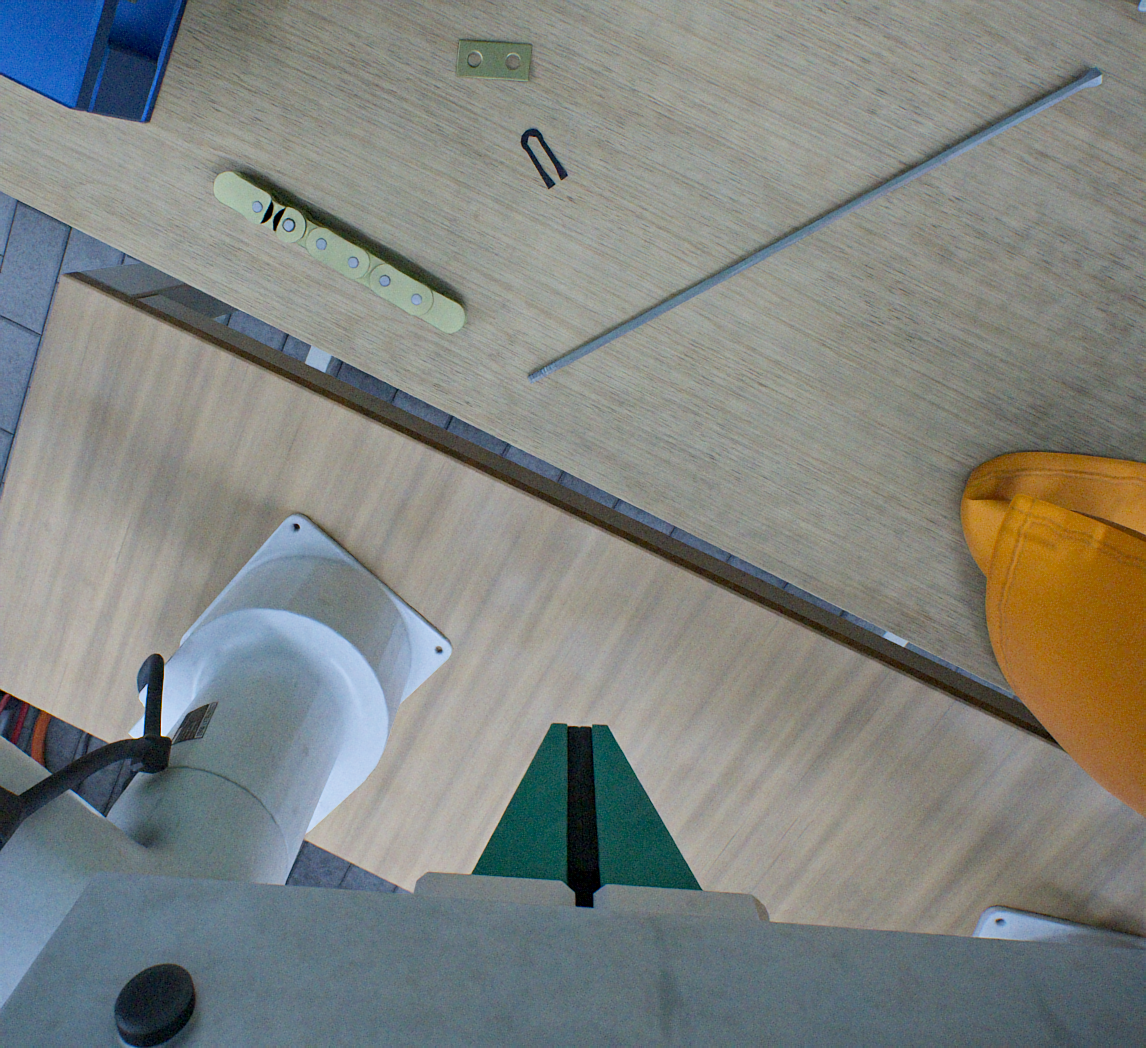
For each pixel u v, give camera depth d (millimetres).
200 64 354
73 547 522
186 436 486
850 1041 58
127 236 382
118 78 325
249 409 474
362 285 370
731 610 460
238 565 505
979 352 335
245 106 356
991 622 347
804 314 342
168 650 533
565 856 102
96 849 274
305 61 346
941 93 311
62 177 379
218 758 344
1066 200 315
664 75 325
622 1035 60
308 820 370
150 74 346
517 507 464
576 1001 63
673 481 372
